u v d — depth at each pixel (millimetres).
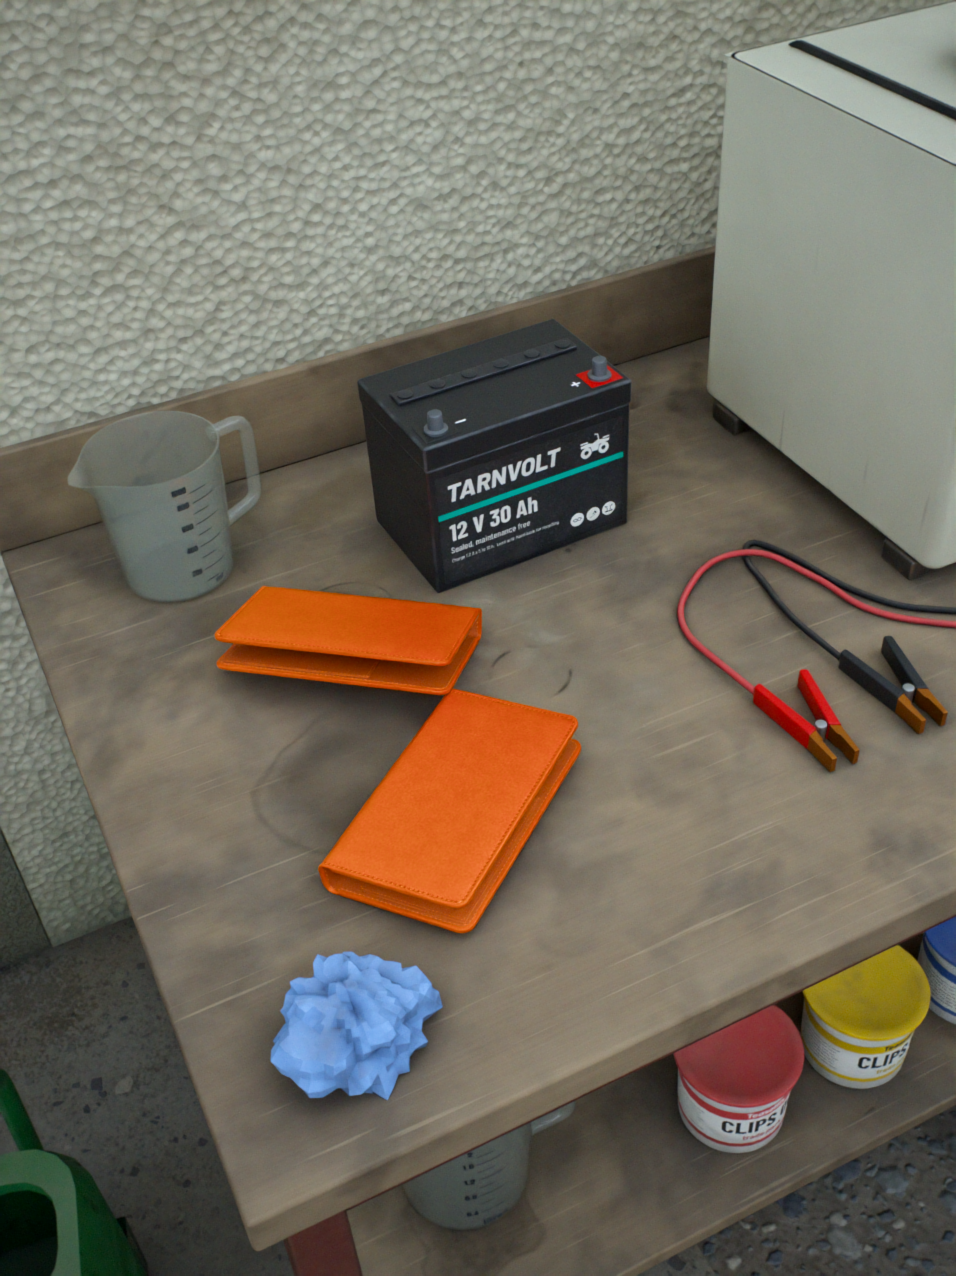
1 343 1204
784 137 1097
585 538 1210
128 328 1248
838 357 1128
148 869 953
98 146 1142
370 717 1055
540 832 958
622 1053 829
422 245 1332
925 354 1028
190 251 1231
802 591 1140
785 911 894
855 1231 1353
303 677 1045
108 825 986
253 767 1022
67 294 1204
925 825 942
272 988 872
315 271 1297
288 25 1153
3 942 1628
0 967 1654
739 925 888
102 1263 1129
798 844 936
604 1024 838
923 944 1324
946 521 1082
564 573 1176
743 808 964
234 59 1150
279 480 1310
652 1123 1270
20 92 1091
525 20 1243
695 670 1074
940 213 964
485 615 1140
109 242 1194
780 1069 1196
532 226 1374
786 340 1188
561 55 1279
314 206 1258
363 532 1238
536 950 883
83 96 1114
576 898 912
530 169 1335
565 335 1188
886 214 1016
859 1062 1251
